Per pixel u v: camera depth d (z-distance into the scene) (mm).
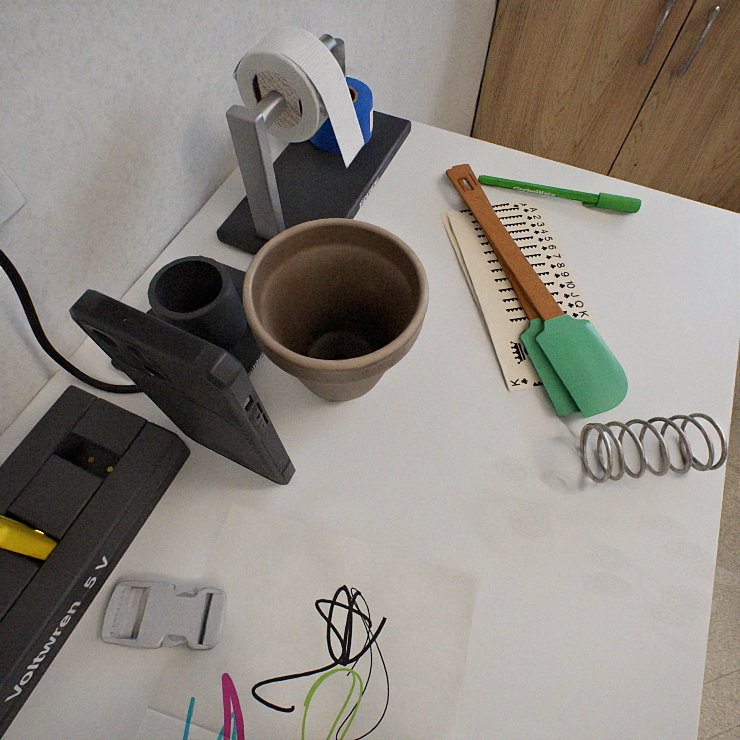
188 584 311
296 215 450
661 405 373
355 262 348
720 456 354
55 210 337
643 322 411
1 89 279
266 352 294
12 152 297
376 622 301
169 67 382
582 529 328
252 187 385
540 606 306
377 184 491
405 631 298
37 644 268
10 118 289
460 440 359
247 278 304
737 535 1180
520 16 1263
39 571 283
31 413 367
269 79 355
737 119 1244
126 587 304
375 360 279
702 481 345
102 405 334
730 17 1096
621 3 1156
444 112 1191
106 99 342
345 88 373
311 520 330
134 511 309
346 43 624
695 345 400
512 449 356
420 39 860
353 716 277
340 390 334
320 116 366
